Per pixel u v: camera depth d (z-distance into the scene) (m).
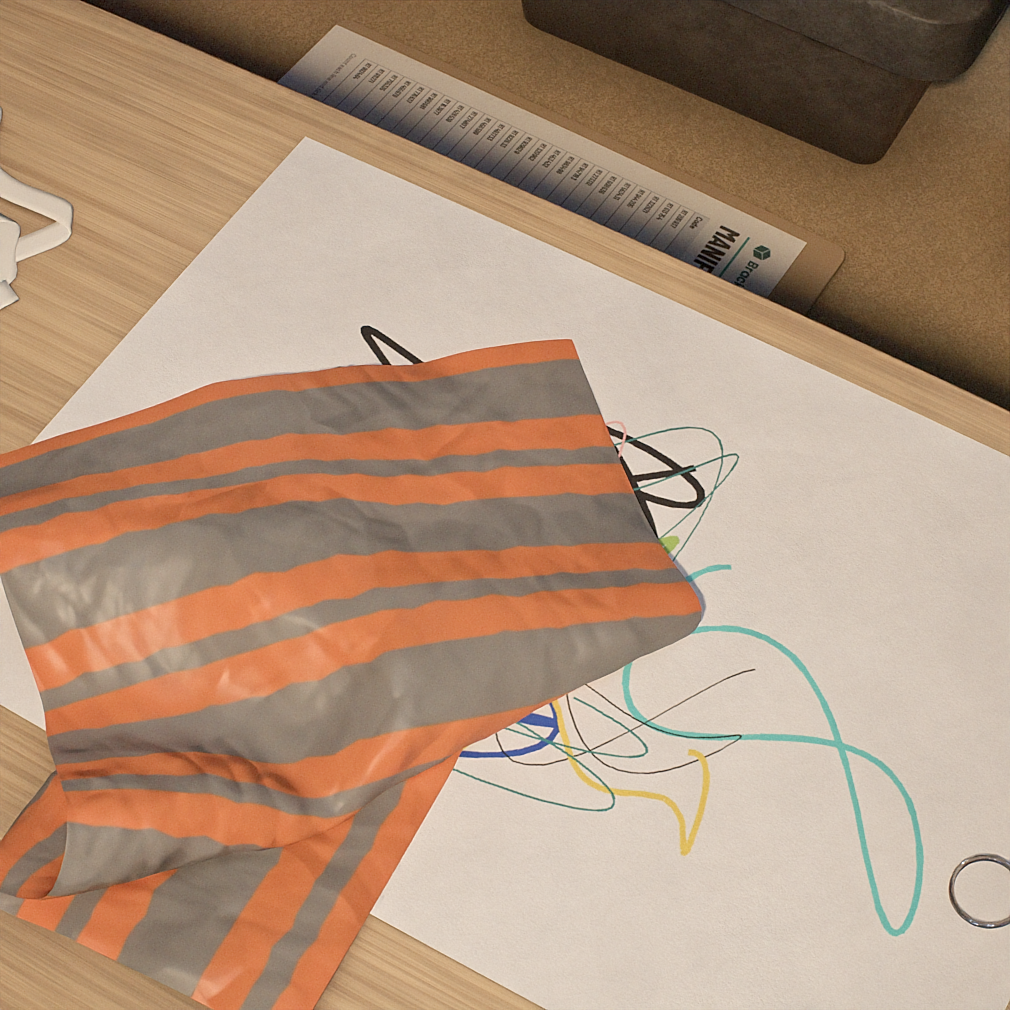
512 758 0.545
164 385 0.609
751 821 0.537
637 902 0.523
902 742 0.552
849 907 0.524
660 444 0.604
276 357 0.616
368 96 1.185
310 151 0.664
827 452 0.605
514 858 0.529
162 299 0.627
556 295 0.634
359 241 0.643
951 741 0.552
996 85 1.220
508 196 0.657
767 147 1.181
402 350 0.619
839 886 0.527
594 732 0.550
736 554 0.583
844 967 0.515
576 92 1.199
